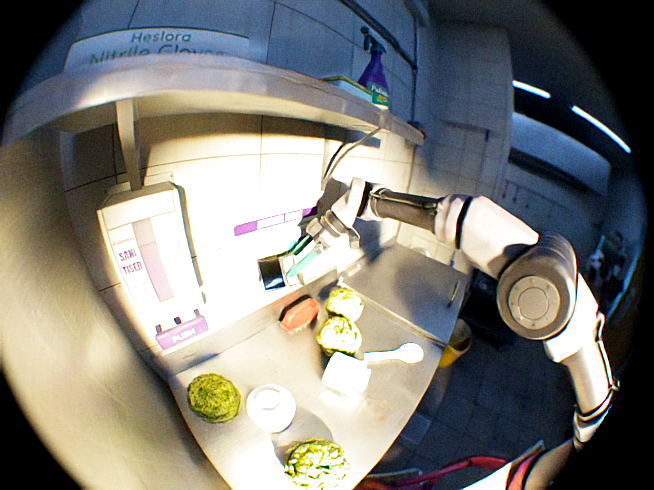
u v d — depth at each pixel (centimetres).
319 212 62.9
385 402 40.5
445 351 122.2
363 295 77.7
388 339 60.2
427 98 93.9
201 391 31.8
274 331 61.0
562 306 8.6
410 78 72.1
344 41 40.0
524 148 144.0
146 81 7.4
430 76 88.2
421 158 115.2
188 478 12.1
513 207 235.7
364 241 94.2
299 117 40.0
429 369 48.4
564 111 68.6
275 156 43.9
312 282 71.2
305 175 52.8
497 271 17.1
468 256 21.0
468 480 35.8
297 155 48.2
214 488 14.9
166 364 37.7
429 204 25.0
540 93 77.9
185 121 26.9
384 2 38.7
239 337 54.6
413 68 70.9
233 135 34.8
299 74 15.3
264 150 41.2
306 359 52.8
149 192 21.2
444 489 37.3
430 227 26.8
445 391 106.7
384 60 54.7
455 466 24.6
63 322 9.0
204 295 43.7
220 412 29.7
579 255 136.7
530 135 130.2
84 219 19.0
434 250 154.3
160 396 29.2
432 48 78.9
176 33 9.2
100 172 19.1
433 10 62.2
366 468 24.7
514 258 15.1
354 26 38.8
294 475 19.9
